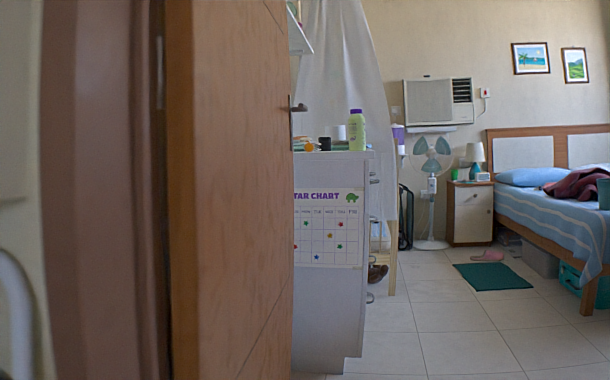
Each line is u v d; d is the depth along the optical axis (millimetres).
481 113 3173
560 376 972
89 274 355
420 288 2163
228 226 598
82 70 362
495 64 3124
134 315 420
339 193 1403
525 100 3001
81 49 361
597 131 2655
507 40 3076
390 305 1978
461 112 3179
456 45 3276
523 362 1143
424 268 2527
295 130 2583
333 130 1930
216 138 558
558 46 2863
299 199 1459
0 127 346
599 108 2679
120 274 402
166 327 943
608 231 1281
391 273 2120
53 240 354
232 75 647
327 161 1427
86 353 339
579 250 1386
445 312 1768
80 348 340
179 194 487
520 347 1256
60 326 349
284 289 1101
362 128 1411
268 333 883
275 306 966
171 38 498
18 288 350
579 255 1380
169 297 888
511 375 1087
